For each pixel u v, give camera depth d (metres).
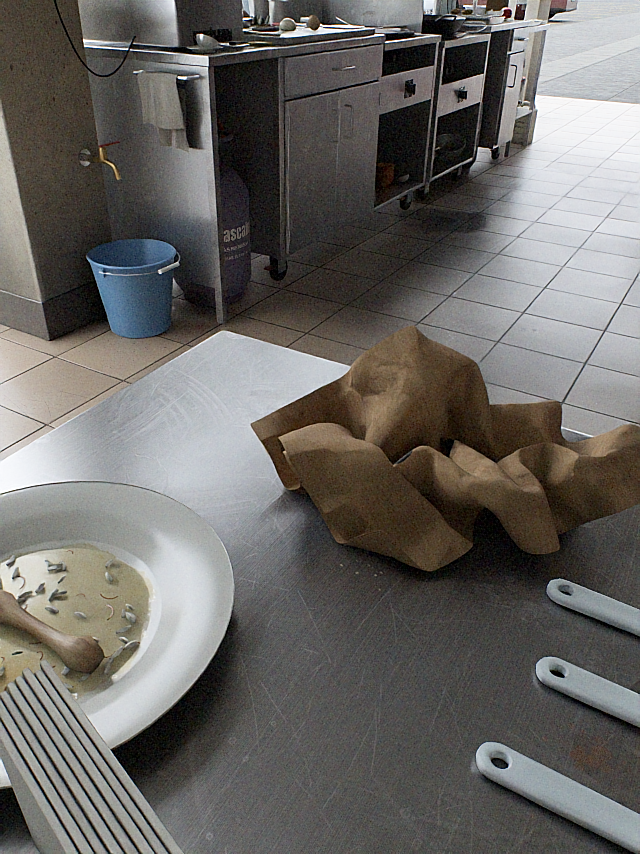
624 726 0.355
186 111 2.191
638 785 0.329
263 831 0.308
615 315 2.655
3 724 0.244
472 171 4.583
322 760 0.337
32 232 2.212
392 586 0.433
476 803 0.320
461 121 4.239
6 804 0.317
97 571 0.435
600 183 4.369
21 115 2.061
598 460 0.450
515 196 4.076
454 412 0.523
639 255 3.239
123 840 0.208
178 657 0.365
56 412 2.010
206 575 0.414
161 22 2.120
